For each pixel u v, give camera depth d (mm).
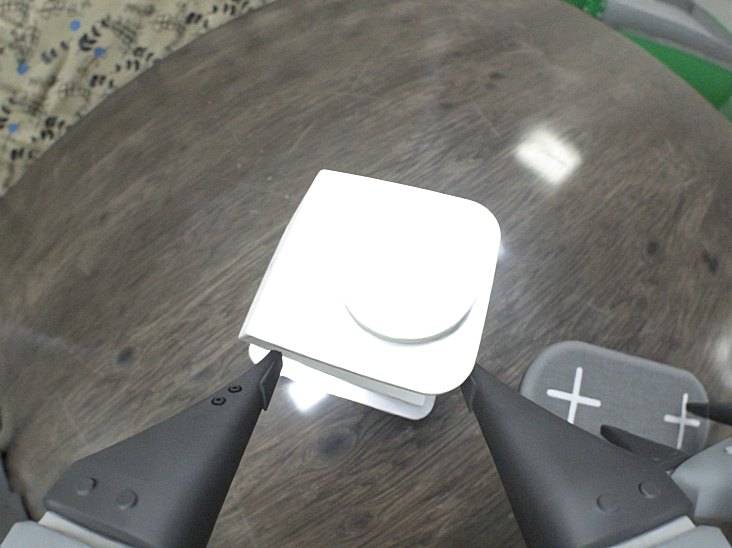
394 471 201
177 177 308
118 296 262
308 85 345
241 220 280
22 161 352
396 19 397
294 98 337
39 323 258
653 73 349
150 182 310
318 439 212
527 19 396
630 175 276
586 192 270
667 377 193
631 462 50
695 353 207
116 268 273
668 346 213
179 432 63
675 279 233
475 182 279
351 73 348
